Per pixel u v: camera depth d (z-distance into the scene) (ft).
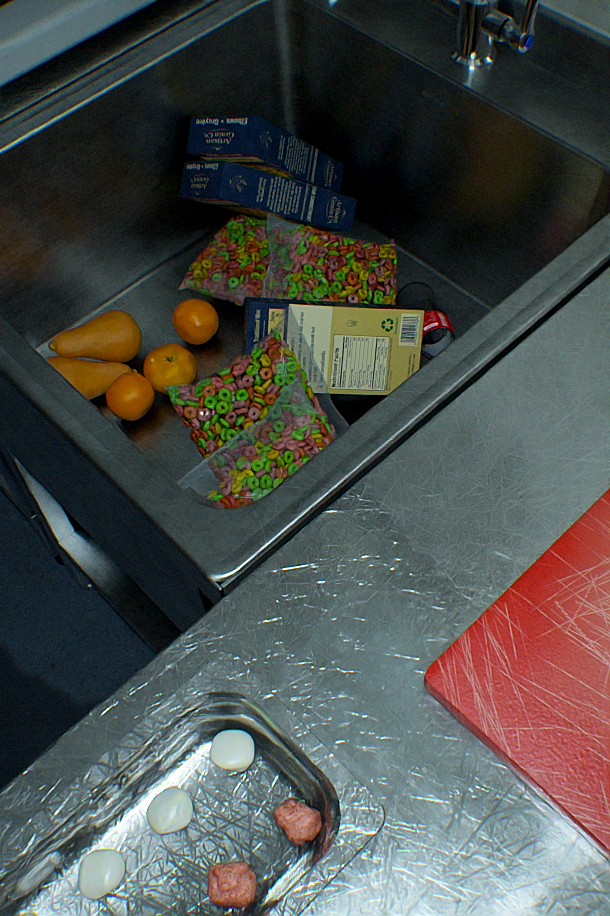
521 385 2.768
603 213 3.357
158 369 3.854
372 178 4.249
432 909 2.029
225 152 3.836
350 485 2.653
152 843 2.123
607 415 2.697
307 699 2.291
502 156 3.586
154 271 4.364
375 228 4.442
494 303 4.126
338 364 3.710
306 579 2.464
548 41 3.472
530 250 3.769
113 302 4.279
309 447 3.346
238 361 3.501
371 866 2.081
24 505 5.189
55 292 4.030
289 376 3.504
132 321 3.971
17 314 3.953
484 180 3.732
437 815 2.132
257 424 3.477
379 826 2.000
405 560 2.480
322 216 4.102
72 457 2.854
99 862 2.051
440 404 2.762
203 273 4.081
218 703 2.209
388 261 4.028
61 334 3.829
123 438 2.736
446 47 3.660
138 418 3.859
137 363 4.080
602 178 3.293
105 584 5.040
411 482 2.607
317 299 3.822
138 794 2.172
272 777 2.189
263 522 2.564
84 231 3.947
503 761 2.179
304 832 2.047
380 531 2.530
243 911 2.037
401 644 2.355
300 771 2.141
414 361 3.763
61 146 3.625
